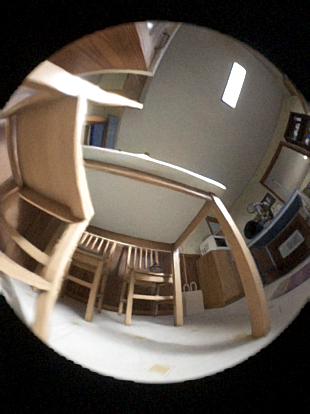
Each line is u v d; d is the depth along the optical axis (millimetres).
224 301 672
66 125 109
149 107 1437
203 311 681
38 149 147
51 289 90
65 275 378
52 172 198
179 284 617
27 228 342
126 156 463
